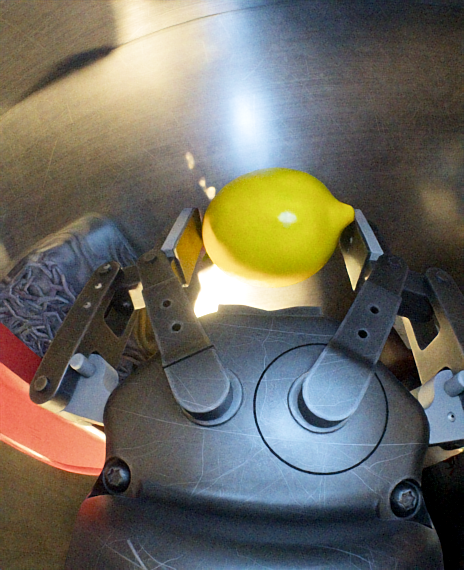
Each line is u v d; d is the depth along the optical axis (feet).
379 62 0.305
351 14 0.256
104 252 0.444
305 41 0.296
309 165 0.442
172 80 0.341
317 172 0.450
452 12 0.217
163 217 0.507
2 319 0.372
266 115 0.385
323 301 0.652
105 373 0.217
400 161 0.421
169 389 0.180
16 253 0.541
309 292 0.633
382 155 0.418
